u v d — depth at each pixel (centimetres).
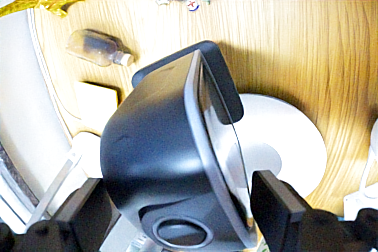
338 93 20.2
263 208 8.3
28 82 34.3
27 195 34.7
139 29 24.1
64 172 38.3
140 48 25.8
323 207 30.9
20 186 33.0
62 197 47.6
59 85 35.7
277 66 21.4
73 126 41.7
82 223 6.5
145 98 8.7
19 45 29.6
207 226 7.1
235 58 22.7
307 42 18.5
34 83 35.9
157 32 23.7
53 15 26.2
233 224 6.9
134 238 53.7
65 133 44.8
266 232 7.9
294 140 24.2
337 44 17.2
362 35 15.3
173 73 10.4
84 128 40.5
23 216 44.7
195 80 8.1
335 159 25.1
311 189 27.4
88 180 8.6
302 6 16.4
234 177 9.1
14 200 42.0
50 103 41.2
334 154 24.8
